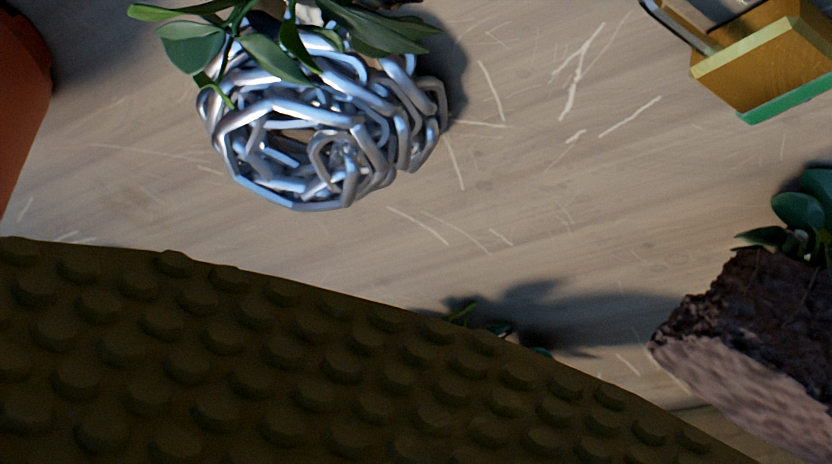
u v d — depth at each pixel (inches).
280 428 2.38
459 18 14.46
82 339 2.38
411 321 3.22
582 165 16.84
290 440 2.37
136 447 2.12
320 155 14.35
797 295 14.95
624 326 21.07
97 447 2.05
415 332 3.16
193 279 2.88
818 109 15.17
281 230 19.62
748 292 14.89
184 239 20.43
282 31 10.02
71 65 16.34
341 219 19.02
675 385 23.07
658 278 19.41
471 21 14.48
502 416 2.92
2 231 21.36
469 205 18.14
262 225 19.56
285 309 2.95
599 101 15.54
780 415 14.99
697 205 17.39
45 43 15.97
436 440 2.67
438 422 2.70
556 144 16.48
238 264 20.96
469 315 21.45
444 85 15.63
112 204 19.71
